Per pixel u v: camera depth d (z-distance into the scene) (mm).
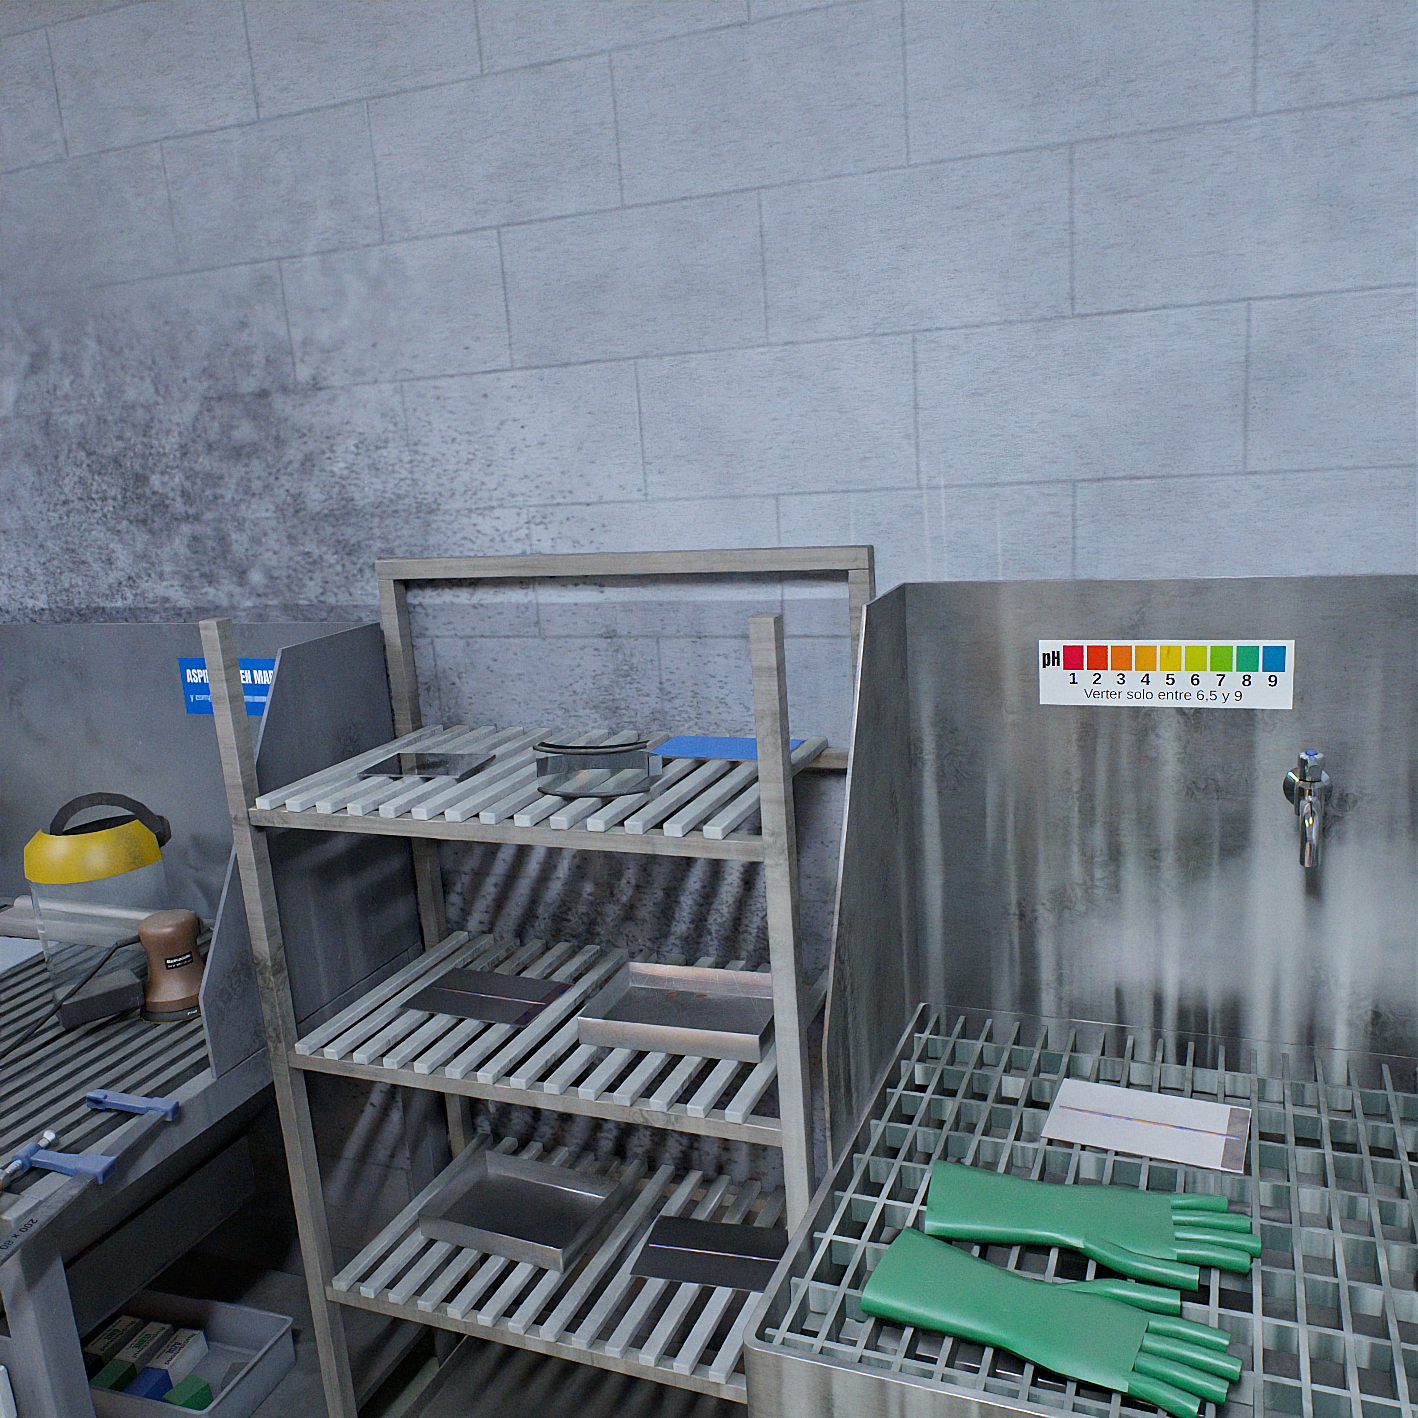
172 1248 2145
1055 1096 1569
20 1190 1525
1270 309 1470
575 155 1746
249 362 2035
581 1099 1598
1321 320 1453
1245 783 1575
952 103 1548
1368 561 1493
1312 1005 1607
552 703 1969
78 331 2154
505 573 1897
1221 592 1533
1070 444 1589
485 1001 1850
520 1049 1707
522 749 1886
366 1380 2145
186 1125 1676
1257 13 1407
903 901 1710
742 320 1711
